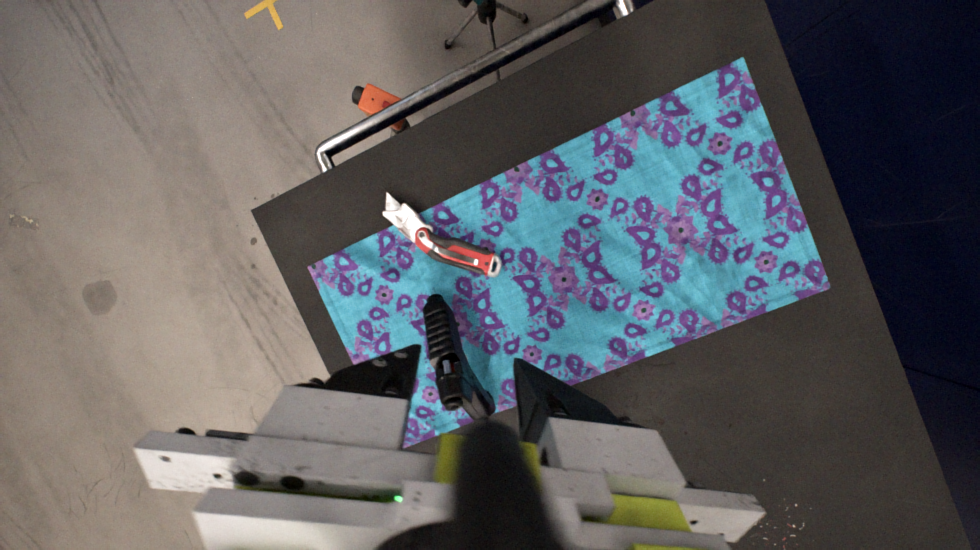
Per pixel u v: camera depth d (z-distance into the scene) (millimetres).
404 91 1304
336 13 1300
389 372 143
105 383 1583
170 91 1401
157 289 1504
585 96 388
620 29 378
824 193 374
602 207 398
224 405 1530
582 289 410
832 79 569
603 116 389
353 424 108
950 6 413
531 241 410
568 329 417
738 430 410
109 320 1546
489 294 422
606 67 383
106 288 1530
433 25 1268
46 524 1707
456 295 427
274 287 1445
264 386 1499
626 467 112
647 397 417
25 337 1602
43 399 1629
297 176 1383
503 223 412
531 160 401
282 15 1322
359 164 424
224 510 81
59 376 1606
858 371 389
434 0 1259
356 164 424
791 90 367
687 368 408
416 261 428
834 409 396
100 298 1538
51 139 1480
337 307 445
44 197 1514
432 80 1289
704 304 397
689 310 400
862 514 405
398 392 129
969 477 627
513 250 414
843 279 381
